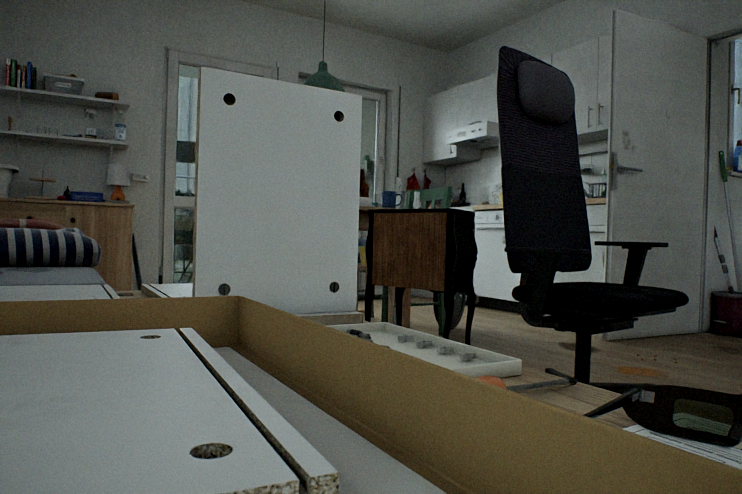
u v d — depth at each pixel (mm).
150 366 307
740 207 3973
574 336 3378
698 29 3664
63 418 216
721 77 3791
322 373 371
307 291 707
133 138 4451
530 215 1799
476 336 3293
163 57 4551
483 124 4876
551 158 1916
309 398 372
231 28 4839
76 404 234
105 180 4353
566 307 1561
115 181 4219
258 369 438
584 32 4494
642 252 1864
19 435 195
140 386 266
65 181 4205
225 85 645
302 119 696
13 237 1727
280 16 5071
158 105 4543
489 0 4727
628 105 3242
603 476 179
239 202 658
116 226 4018
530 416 208
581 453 187
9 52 3982
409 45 5824
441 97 5657
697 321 3589
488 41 5521
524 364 2554
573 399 400
